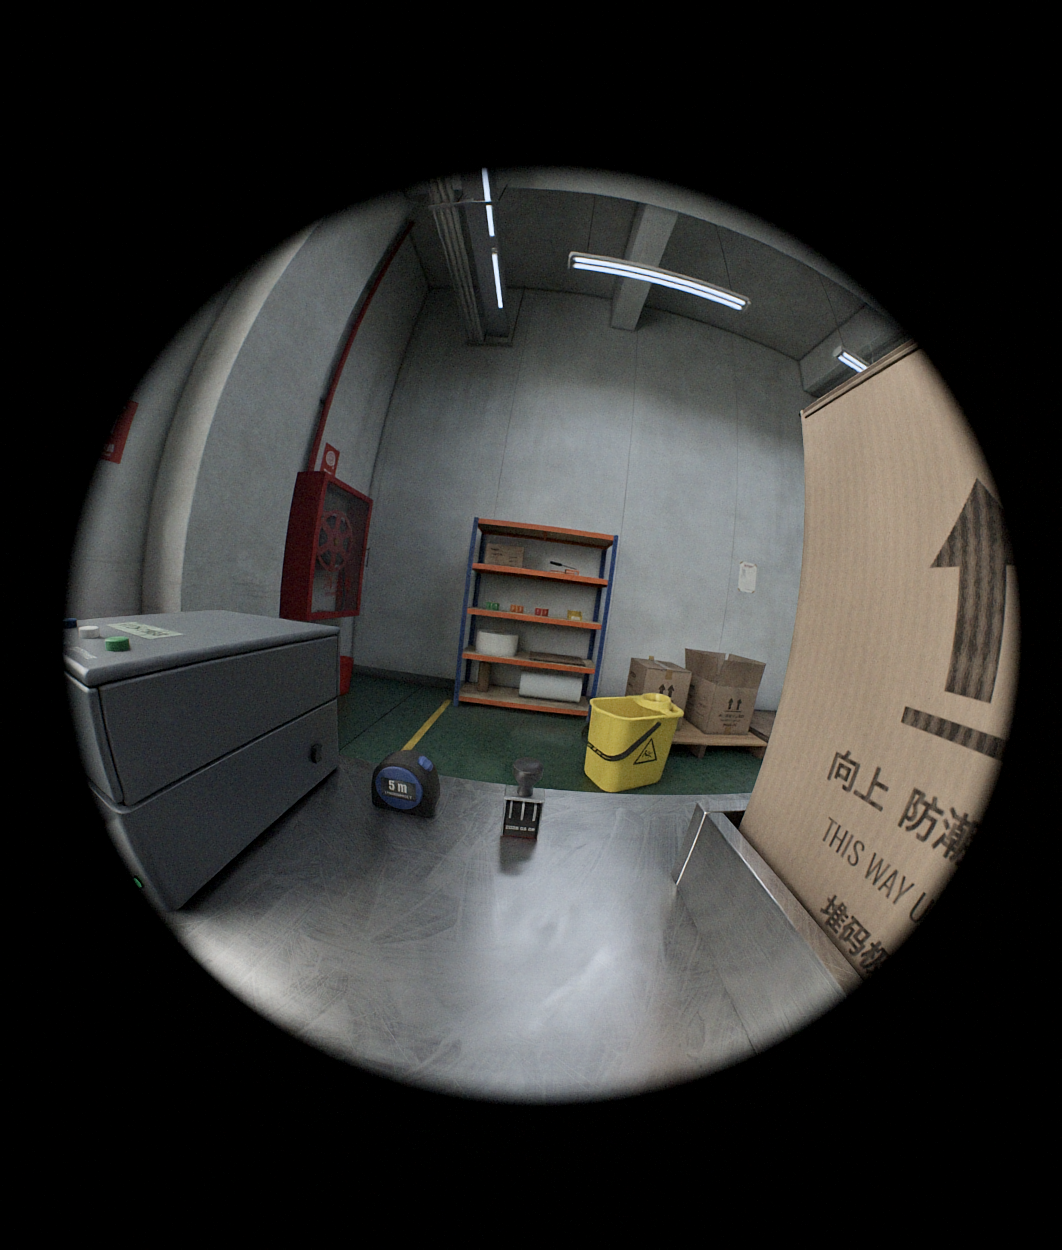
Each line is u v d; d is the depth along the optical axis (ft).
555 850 0.945
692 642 9.520
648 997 0.436
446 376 8.469
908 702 0.346
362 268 3.616
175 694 0.448
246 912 0.439
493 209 3.491
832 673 0.534
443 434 8.705
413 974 0.450
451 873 0.783
